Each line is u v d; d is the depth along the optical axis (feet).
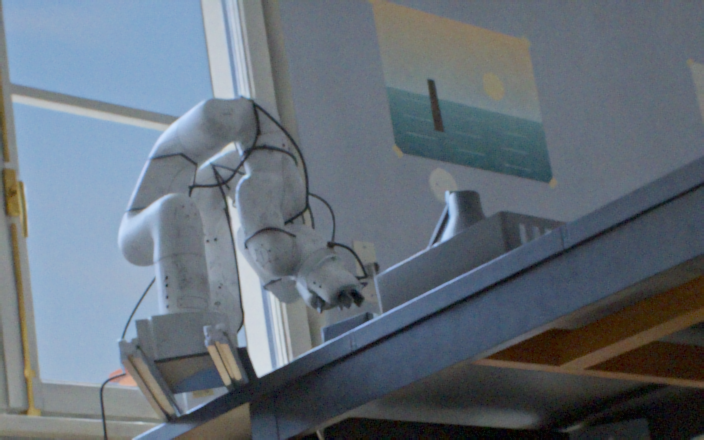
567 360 7.352
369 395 7.507
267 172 8.846
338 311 12.488
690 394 9.271
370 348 7.523
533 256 6.763
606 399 9.134
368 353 7.531
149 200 8.840
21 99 11.419
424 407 8.745
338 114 13.124
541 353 7.336
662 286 7.291
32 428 10.371
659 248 6.297
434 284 7.295
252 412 8.157
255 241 8.767
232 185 9.865
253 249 8.791
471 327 7.037
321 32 13.281
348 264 12.701
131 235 8.587
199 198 9.849
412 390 8.382
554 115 14.883
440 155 13.744
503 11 14.862
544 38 15.128
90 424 10.650
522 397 8.832
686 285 6.880
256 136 8.833
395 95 13.612
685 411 9.290
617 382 8.807
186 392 8.572
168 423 8.672
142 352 7.688
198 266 8.341
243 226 8.822
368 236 12.929
